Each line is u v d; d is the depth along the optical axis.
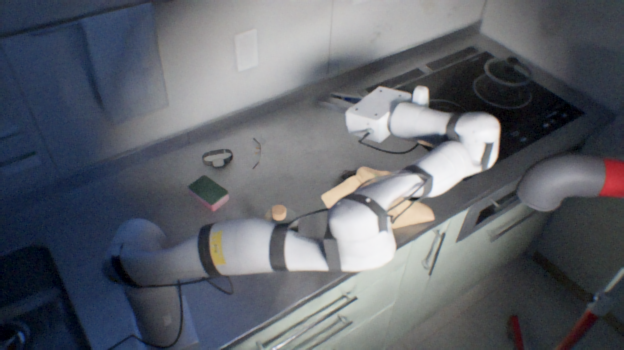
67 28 1.146
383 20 1.745
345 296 1.331
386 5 1.708
